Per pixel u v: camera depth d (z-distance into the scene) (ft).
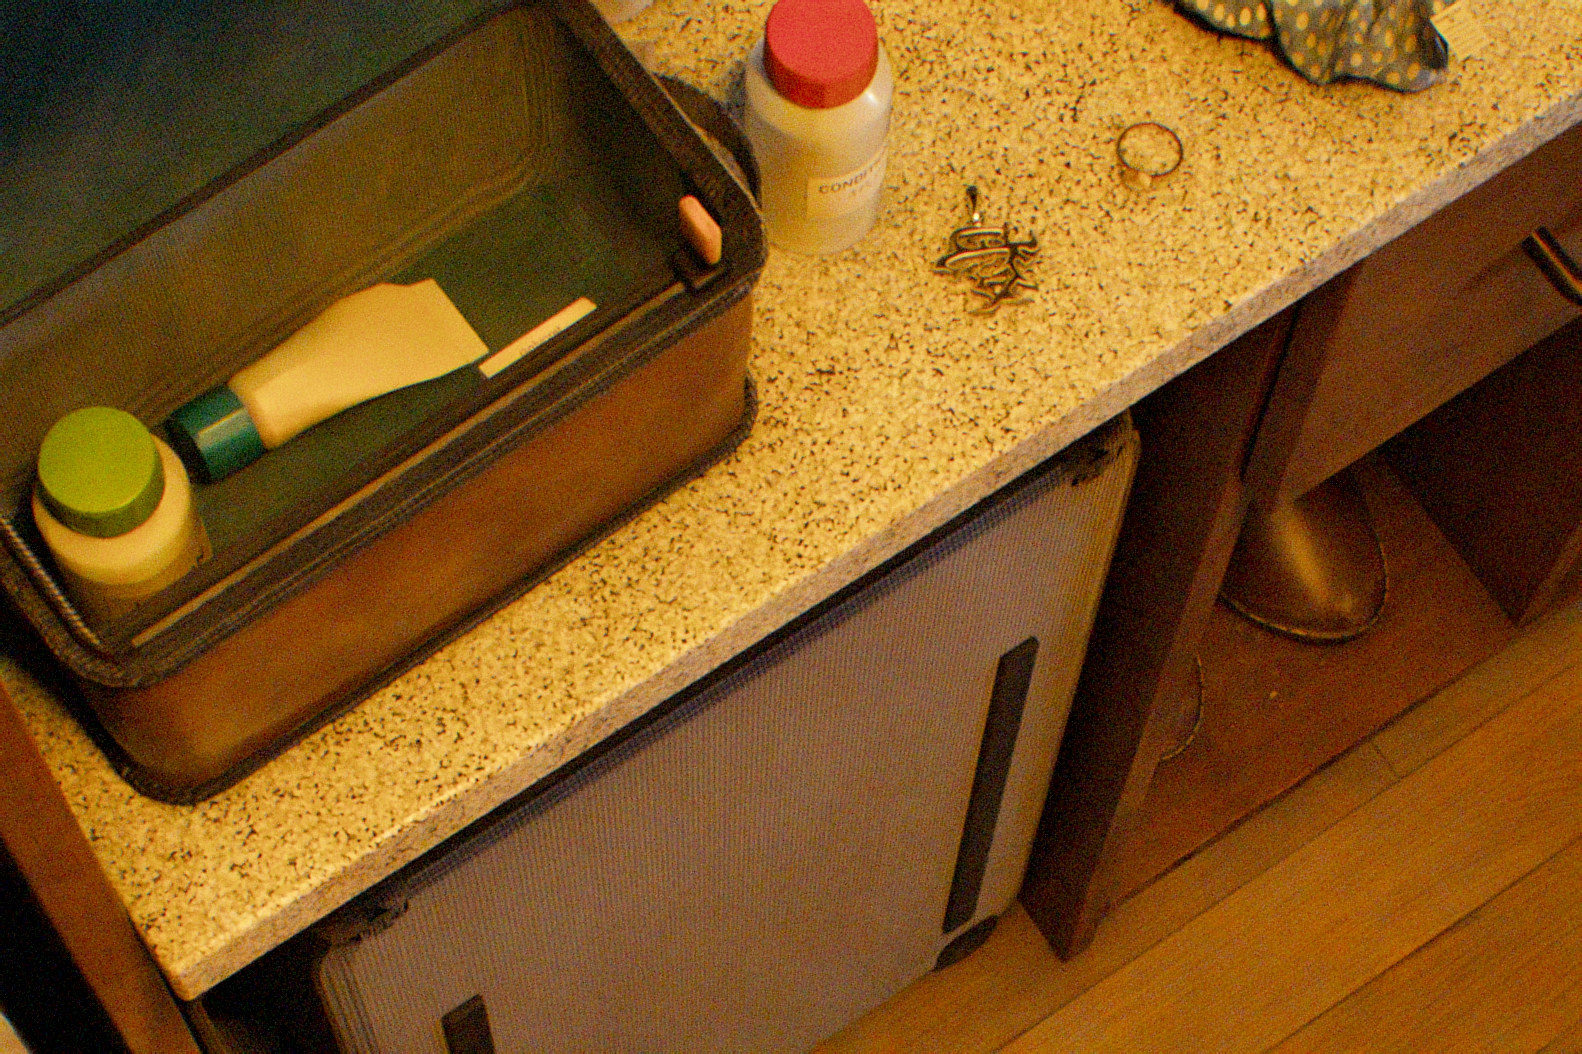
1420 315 3.906
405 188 3.266
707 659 3.372
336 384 3.291
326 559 2.958
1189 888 6.258
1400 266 3.708
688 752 4.203
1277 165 3.482
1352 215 3.472
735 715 4.192
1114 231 3.454
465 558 3.156
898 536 3.409
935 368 3.406
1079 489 4.267
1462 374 4.225
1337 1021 6.206
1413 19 3.408
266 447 3.300
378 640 3.191
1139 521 4.587
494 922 4.304
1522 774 6.348
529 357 3.012
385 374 3.314
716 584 3.335
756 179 3.188
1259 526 6.009
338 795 3.261
